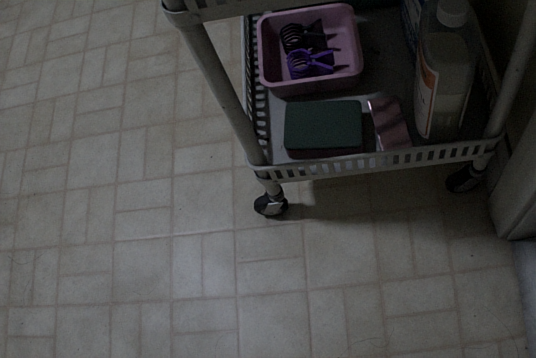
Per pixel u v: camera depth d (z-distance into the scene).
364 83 0.670
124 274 0.776
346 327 0.686
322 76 0.633
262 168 0.597
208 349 0.708
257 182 0.794
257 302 0.722
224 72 0.440
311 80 0.633
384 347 0.665
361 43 0.695
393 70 0.670
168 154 0.843
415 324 0.669
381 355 0.662
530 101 0.524
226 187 0.800
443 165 0.748
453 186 0.697
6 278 0.813
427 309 0.674
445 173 0.742
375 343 0.670
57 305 0.776
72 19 1.022
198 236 0.777
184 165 0.829
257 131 0.672
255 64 0.714
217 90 0.452
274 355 0.689
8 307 0.791
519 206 0.578
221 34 0.921
